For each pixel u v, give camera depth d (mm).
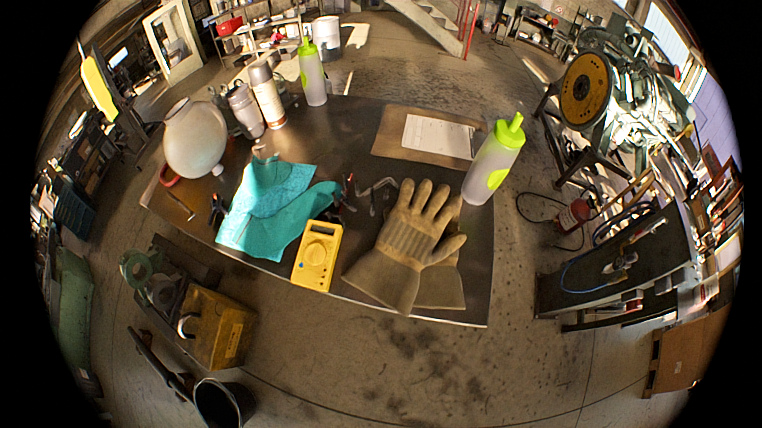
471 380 888
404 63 2436
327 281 362
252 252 394
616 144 1023
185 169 357
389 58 2509
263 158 525
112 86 652
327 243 392
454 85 2201
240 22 2045
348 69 2311
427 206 431
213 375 779
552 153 1755
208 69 2851
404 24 3617
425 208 444
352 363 937
